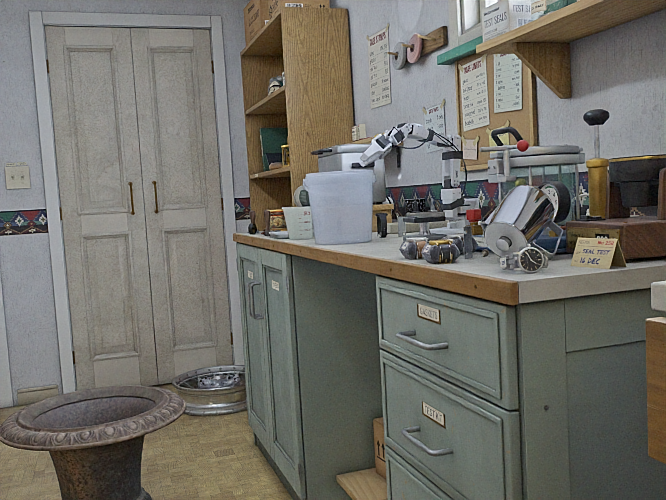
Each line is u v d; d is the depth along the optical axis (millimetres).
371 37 2790
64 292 3674
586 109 1618
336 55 2999
